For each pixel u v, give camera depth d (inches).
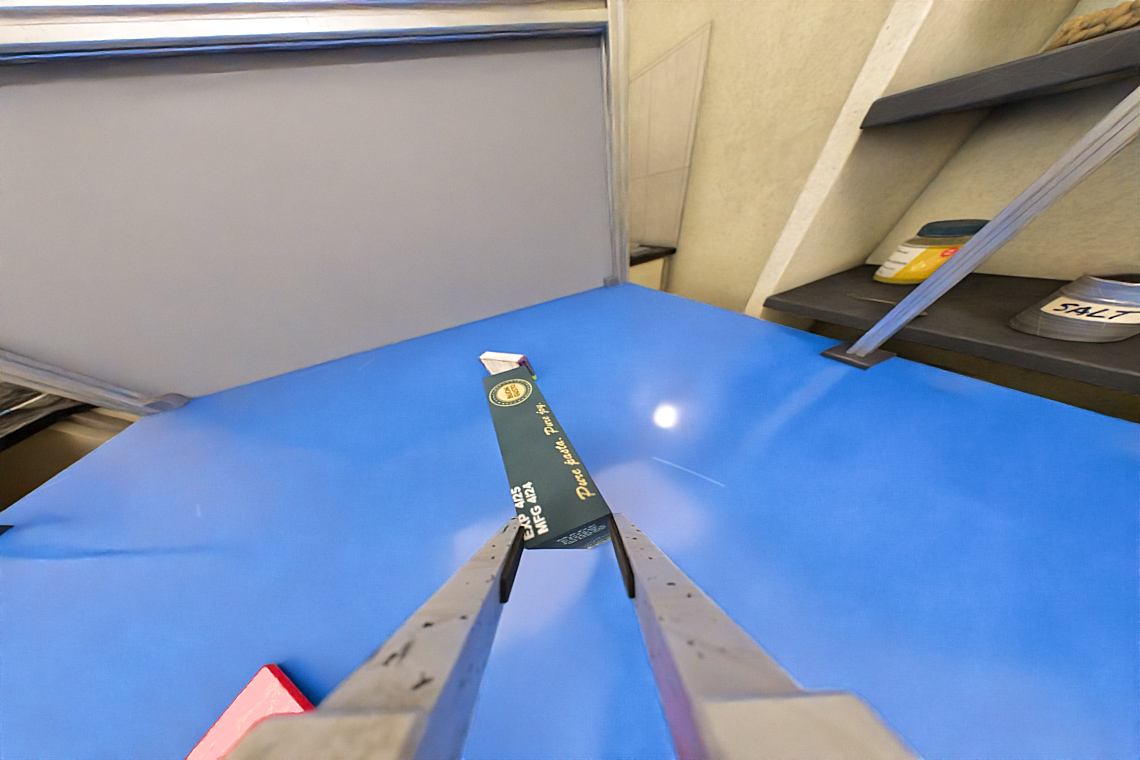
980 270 18.17
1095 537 6.94
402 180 18.49
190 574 10.06
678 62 26.46
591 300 28.76
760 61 21.71
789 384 13.38
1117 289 10.16
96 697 7.47
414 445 14.04
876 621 6.33
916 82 11.68
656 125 32.00
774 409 12.19
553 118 19.15
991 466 8.75
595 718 5.81
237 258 18.19
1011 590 6.40
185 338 20.37
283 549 10.30
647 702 5.88
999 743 4.86
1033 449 8.98
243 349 22.47
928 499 8.25
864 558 7.32
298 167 16.24
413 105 16.18
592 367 17.60
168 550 11.09
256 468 14.53
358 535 10.29
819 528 8.07
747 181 27.23
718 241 33.66
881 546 7.48
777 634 6.41
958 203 17.48
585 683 6.25
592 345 20.17
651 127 32.69
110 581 10.34
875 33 16.70
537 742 5.67
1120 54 7.53
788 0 18.86
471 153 18.84
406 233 20.85
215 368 22.72
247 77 13.42
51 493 15.59
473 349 23.03
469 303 27.38
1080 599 6.11
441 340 26.00
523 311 29.32
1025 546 7.01
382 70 14.82
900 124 13.09
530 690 6.30
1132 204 13.29
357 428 16.11
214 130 14.17
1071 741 4.77
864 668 5.79
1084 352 11.01
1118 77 10.10
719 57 23.78
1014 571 6.66
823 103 20.07
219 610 8.84
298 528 10.97
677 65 26.68
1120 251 14.11
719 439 11.31
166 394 22.62
